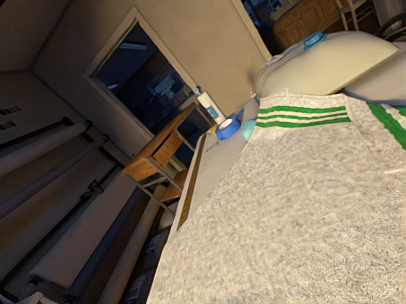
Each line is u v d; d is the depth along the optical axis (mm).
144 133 2517
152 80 5799
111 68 3981
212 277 296
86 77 2188
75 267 1336
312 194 287
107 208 1758
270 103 501
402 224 192
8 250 1318
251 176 431
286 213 293
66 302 1225
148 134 2543
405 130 258
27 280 1315
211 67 2036
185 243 407
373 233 202
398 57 404
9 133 1702
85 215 1581
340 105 401
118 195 1931
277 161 407
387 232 195
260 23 4814
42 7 1668
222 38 1885
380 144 269
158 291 351
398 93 330
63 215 1692
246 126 552
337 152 315
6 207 1241
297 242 248
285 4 4592
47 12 1750
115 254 1871
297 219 273
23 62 2047
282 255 248
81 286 1291
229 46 1917
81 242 1444
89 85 2244
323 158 326
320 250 223
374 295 169
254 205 354
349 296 179
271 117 503
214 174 575
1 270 1238
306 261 224
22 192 1348
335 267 202
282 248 255
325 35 460
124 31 1922
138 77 5792
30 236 1448
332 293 188
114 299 1377
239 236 322
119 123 2480
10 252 1321
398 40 1436
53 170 1590
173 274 360
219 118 848
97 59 2071
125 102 6250
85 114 2450
